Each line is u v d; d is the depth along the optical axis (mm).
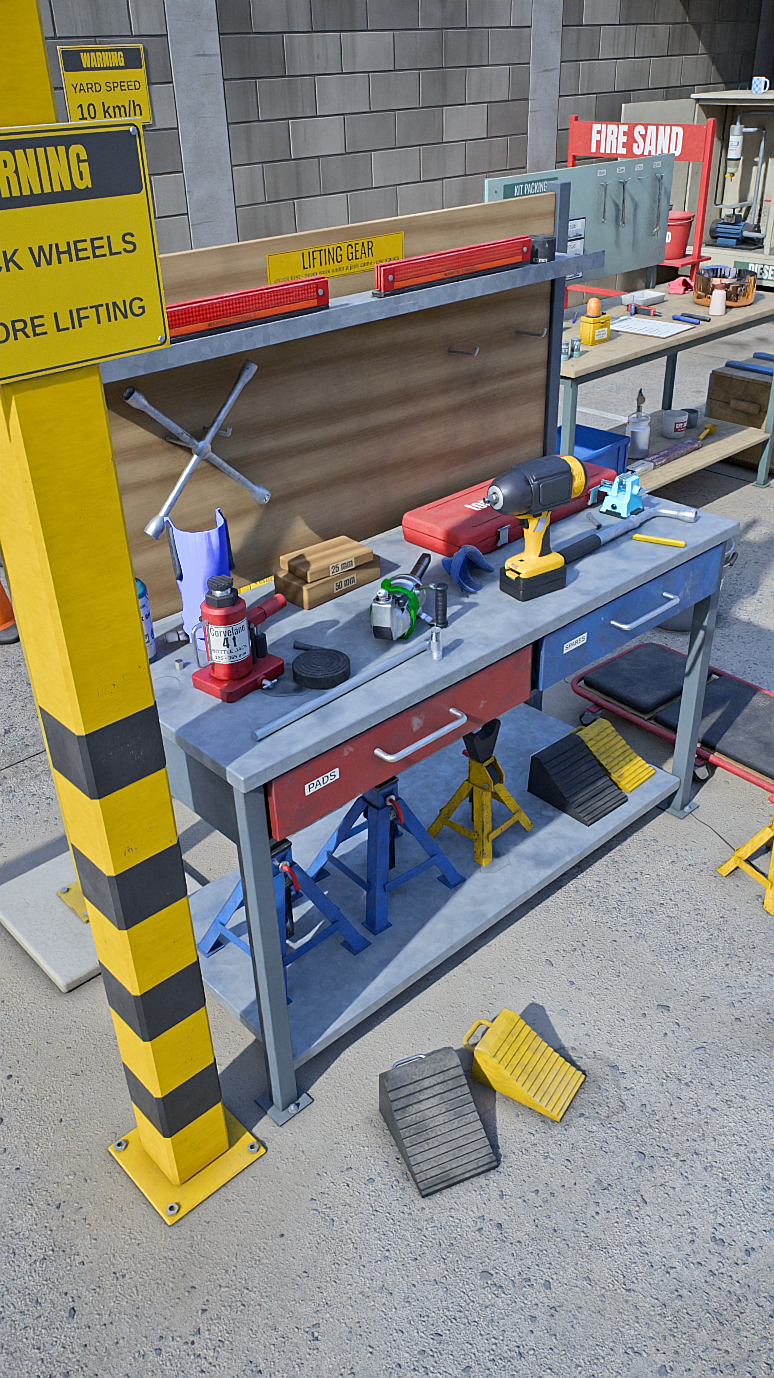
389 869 2397
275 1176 1906
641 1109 2003
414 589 1956
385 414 2235
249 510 2082
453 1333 1665
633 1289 1715
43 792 2924
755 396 4741
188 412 1906
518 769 2770
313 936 2272
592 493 2422
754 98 7303
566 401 3580
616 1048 2125
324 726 1700
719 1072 2069
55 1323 1697
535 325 2454
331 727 1696
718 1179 1875
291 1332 1674
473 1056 2119
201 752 1655
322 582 2049
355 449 2214
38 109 1065
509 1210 1837
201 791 1747
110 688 1384
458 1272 1747
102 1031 2201
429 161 6560
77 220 1128
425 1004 2237
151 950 1614
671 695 3066
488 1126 1981
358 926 2293
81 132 1097
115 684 1387
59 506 1240
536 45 6806
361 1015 2099
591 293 8081
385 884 2278
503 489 1927
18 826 2798
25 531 1253
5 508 1272
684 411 4601
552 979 2286
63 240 1125
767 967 2297
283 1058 1954
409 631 1928
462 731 1934
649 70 7622
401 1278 1742
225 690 1759
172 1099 1777
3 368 1131
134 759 1454
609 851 2640
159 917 1600
